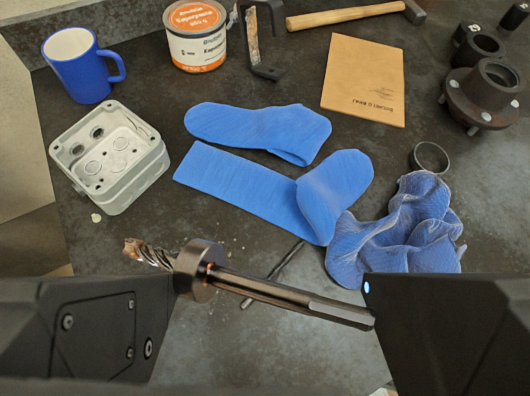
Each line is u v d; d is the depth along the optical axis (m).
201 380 0.339
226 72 0.554
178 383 0.335
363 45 0.608
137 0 0.526
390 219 0.388
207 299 0.148
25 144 0.678
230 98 0.526
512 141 0.529
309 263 0.409
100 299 0.077
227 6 0.625
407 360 0.093
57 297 0.060
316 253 0.416
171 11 0.499
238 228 0.425
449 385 0.069
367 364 0.356
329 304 0.123
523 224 0.454
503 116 0.489
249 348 0.358
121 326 0.087
